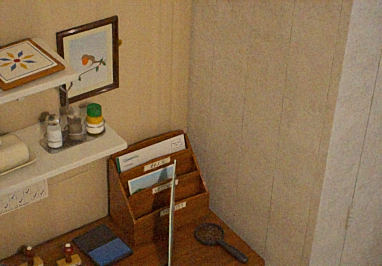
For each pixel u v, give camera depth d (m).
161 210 2.326
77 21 2.050
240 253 2.307
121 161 2.319
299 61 1.943
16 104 2.069
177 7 2.219
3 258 2.313
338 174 2.039
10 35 1.957
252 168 2.258
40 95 2.099
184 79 2.373
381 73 1.928
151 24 2.196
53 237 2.387
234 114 2.245
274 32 1.985
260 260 2.314
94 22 2.077
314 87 1.928
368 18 1.792
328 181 2.028
